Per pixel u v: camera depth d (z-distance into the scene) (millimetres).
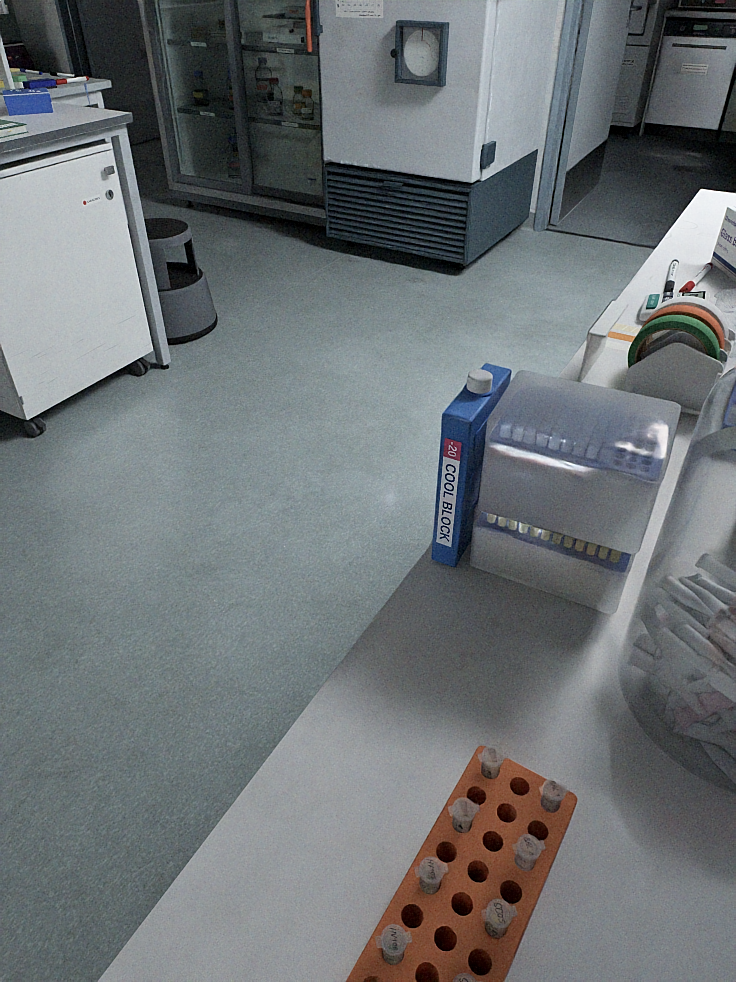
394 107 3178
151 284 2535
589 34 3561
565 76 3594
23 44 4964
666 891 394
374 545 1942
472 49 2884
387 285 3416
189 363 2783
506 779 417
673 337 789
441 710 487
